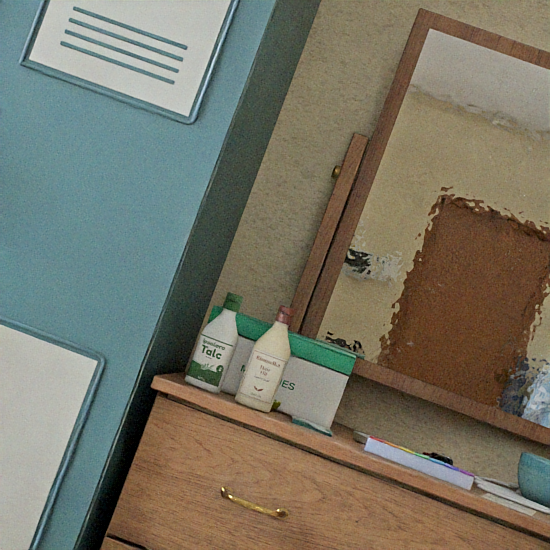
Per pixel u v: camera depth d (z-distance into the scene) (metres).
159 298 2.579
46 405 2.586
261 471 2.590
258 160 3.024
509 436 3.016
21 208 2.605
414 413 3.033
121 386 2.579
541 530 2.529
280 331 2.636
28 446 2.586
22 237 2.603
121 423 2.592
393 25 3.067
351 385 3.046
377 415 3.039
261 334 2.760
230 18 2.582
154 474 2.605
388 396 3.039
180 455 2.603
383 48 3.067
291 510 2.583
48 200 2.602
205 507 2.595
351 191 3.061
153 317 2.578
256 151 2.957
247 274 3.073
